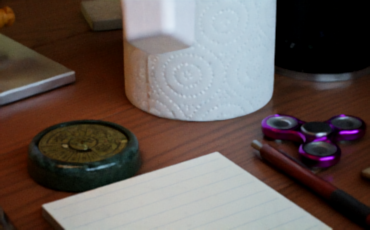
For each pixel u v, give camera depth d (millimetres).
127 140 590
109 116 663
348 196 530
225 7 618
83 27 840
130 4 412
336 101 684
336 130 616
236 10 622
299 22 703
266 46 656
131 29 411
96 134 597
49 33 826
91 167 554
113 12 845
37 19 864
